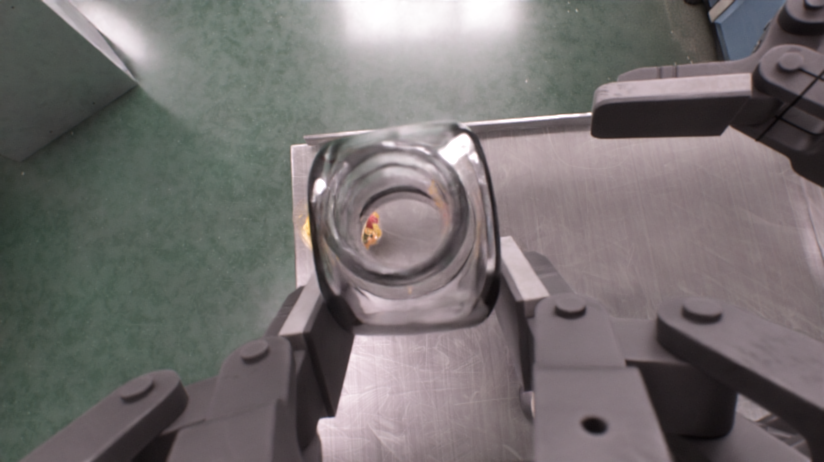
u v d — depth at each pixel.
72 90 1.253
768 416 0.104
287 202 1.315
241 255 1.279
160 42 1.419
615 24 1.465
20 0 0.993
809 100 0.100
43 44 1.101
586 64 1.432
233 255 1.278
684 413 0.064
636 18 1.472
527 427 0.407
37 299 1.241
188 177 1.325
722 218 0.453
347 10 1.457
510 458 0.401
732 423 0.065
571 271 0.439
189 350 1.220
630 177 0.461
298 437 0.075
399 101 1.391
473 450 0.402
